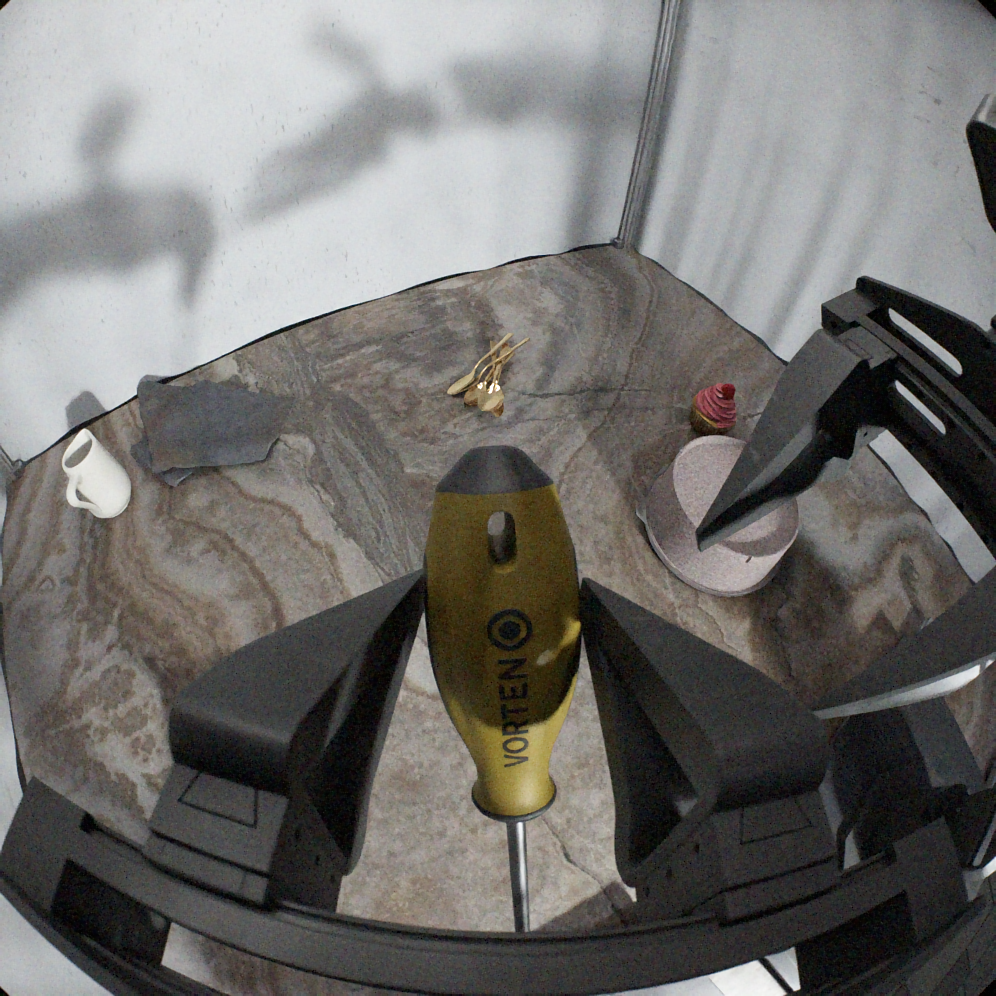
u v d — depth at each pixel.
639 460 0.574
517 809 0.118
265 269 0.598
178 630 0.414
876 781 0.320
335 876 0.066
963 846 0.168
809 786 0.051
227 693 0.058
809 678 0.422
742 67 0.468
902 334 0.123
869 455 0.622
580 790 0.364
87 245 0.395
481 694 0.105
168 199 0.424
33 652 0.363
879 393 0.123
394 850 0.324
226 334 0.631
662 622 0.096
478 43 0.460
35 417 0.488
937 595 0.480
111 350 0.523
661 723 0.072
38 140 0.229
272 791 0.052
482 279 0.786
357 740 0.089
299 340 0.672
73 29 0.134
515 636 0.101
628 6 0.463
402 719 0.393
